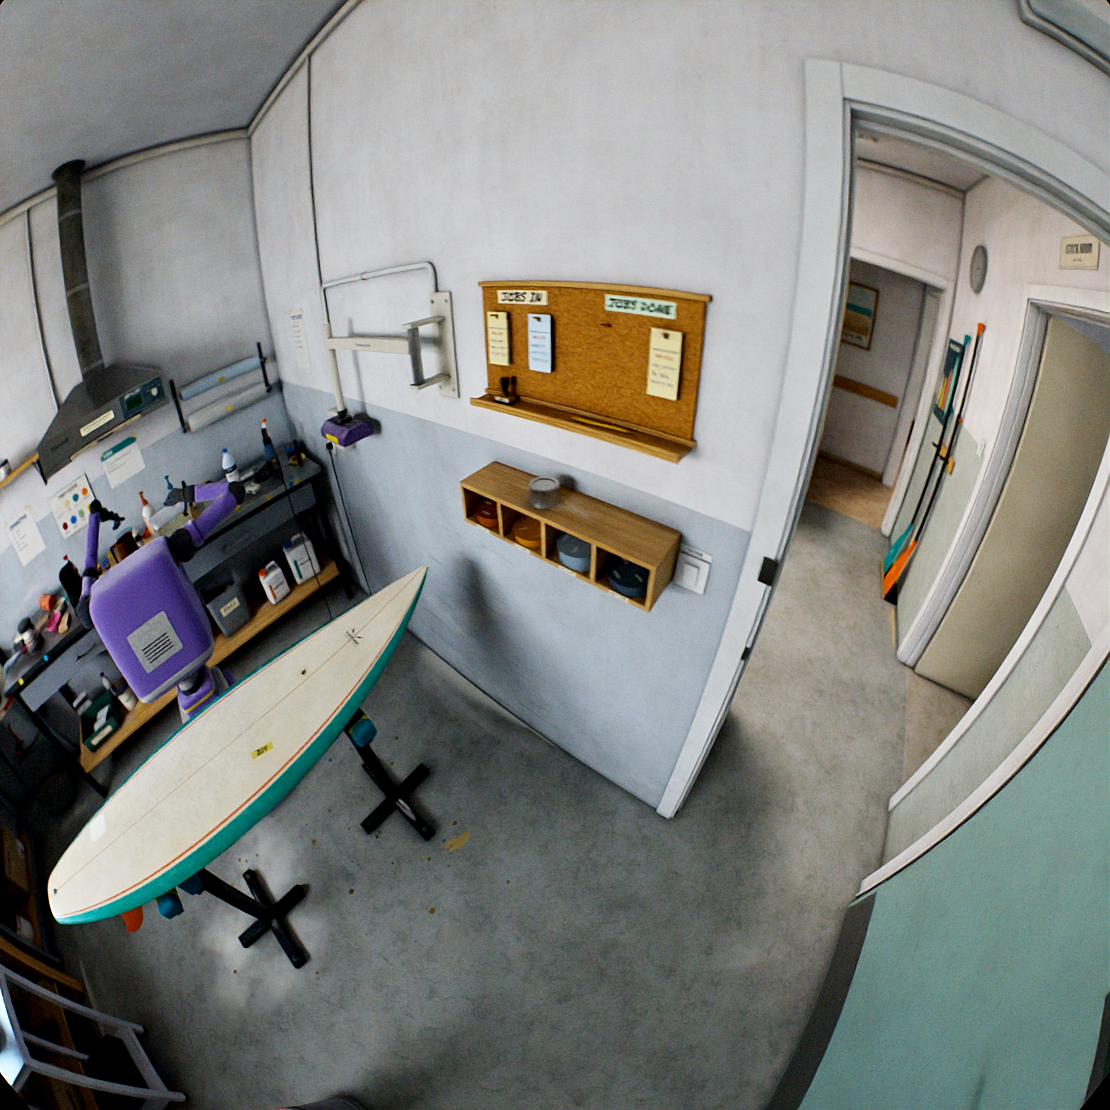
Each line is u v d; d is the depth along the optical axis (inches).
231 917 39.47
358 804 61.14
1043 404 37.20
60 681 37.88
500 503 42.59
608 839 58.30
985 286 52.44
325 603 101.21
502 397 40.93
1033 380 38.22
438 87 29.32
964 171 46.05
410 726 74.79
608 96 22.63
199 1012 23.82
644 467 36.99
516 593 58.52
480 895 51.03
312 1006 32.55
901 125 12.66
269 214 61.04
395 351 44.13
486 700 80.21
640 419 34.59
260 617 84.19
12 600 34.63
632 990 39.20
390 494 70.75
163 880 20.66
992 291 48.87
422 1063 29.47
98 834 19.87
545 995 39.20
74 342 37.45
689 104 19.98
